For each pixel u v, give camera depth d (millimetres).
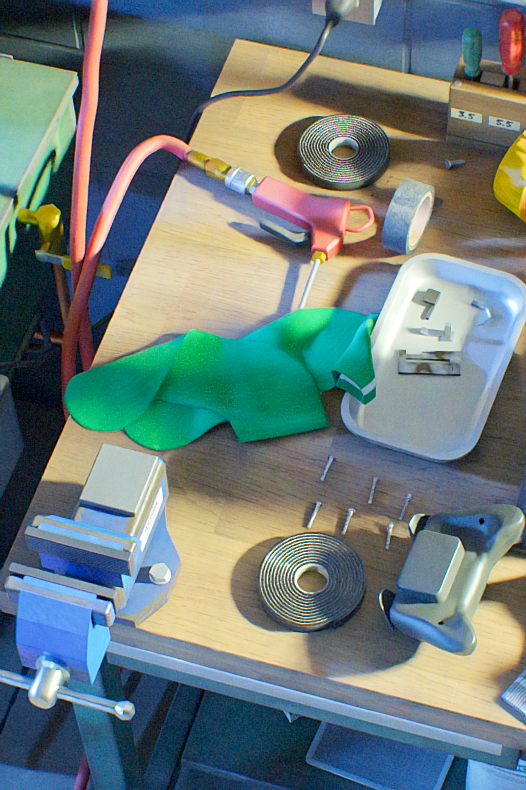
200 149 2214
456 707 1824
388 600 1853
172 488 1966
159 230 2150
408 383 2024
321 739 2582
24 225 2239
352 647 1862
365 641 1865
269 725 2598
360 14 2164
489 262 2113
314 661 1855
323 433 1997
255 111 2244
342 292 2096
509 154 2072
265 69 2280
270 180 2152
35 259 2303
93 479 1872
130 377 2031
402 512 1938
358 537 1929
